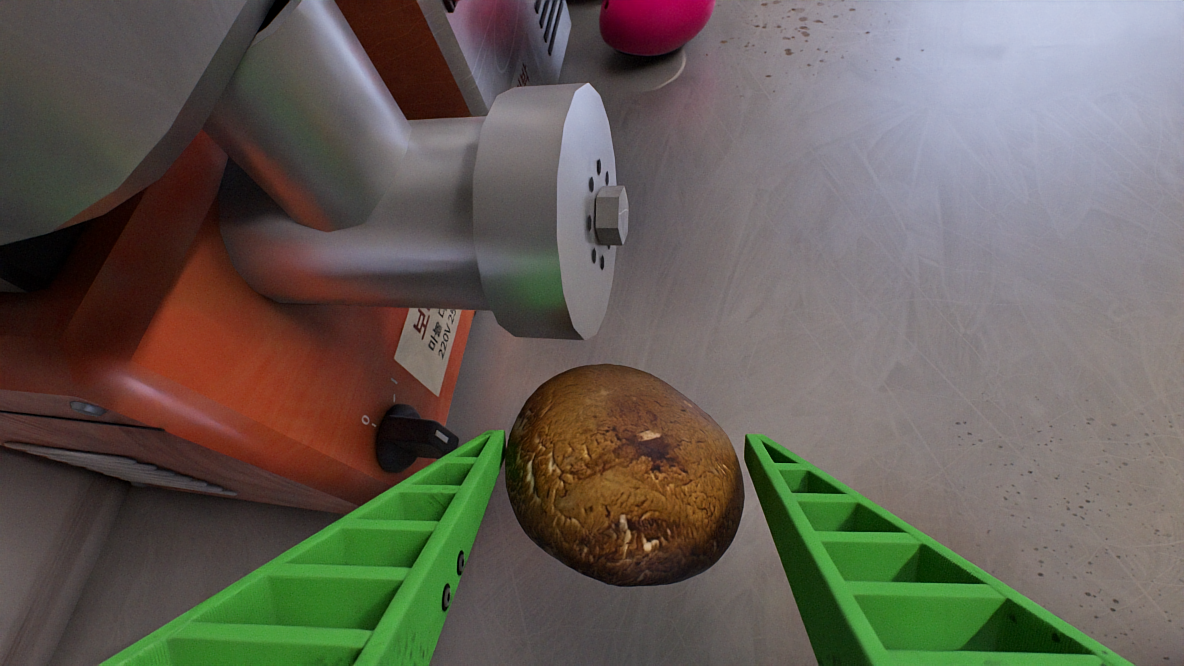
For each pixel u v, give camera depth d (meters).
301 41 0.118
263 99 0.120
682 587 0.263
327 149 0.135
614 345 0.324
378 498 0.117
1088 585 0.234
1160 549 0.234
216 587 0.305
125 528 0.332
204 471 0.226
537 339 0.335
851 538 0.102
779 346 0.305
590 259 0.157
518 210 0.136
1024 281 0.295
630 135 0.391
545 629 0.266
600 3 0.461
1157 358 0.266
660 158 0.377
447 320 0.296
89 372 0.140
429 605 0.094
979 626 0.087
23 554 0.298
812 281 0.318
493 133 0.141
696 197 0.358
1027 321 0.285
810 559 0.097
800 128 0.366
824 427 0.282
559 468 0.130
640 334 0.323
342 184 0.143
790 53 0.396
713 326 0.317
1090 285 0.287
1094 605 0.230
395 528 0.106
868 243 0.321
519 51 0.335
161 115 0.082
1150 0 0.358
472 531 0.121
